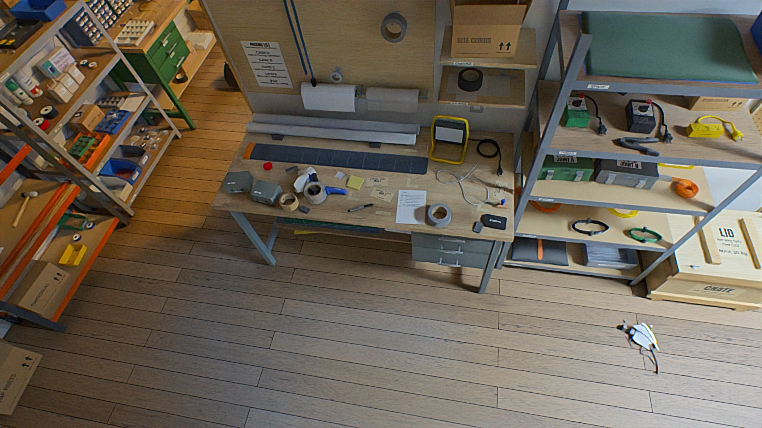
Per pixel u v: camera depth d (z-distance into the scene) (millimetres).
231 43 2098
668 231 2267
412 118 2354
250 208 2126
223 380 2494
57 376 2583
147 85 3799
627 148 1686
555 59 1878
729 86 1347
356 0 1782
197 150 3613
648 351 2407
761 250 2218
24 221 2567
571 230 2315
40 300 2650
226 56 2192
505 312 2600
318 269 2869
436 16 1800
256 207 2126
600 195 1988
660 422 2202
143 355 2618
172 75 3392
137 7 3330
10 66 2261
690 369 2336
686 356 2376
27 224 2552
